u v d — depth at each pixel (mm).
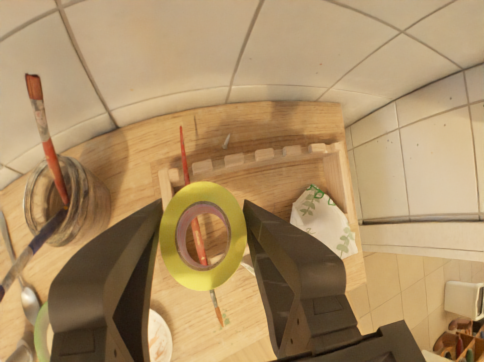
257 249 108
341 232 347
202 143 223
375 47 216
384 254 1672
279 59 193
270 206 304
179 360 231
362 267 439
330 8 141
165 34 88
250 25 130
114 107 112
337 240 352
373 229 528
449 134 343
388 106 408
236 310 286
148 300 70
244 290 292
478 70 272
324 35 177
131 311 60
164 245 81
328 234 332
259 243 110
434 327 2270
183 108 194
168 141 191
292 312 83
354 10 152
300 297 76
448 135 345
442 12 162
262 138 279
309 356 72
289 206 325
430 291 2144
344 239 355
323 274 81
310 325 74
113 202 154
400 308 1865
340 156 320
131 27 60
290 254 79
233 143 252
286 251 80
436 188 395
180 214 84
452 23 179
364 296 1583
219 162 211
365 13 158
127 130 149
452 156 353
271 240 89
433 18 171
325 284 82
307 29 161
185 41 107
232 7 102
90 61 52
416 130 384
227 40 133
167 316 218
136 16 56
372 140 467
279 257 85
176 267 85
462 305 2193
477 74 275
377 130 447
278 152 259
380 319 1717
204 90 185
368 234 546
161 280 210
